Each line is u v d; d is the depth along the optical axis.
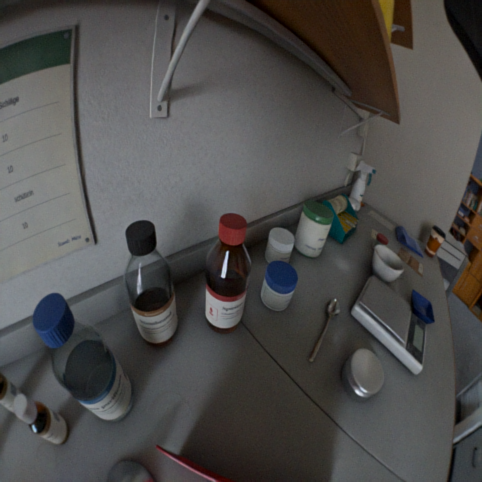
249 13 0.153
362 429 0.171
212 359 0.244
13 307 0.130
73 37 0.092
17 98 0.074
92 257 0.215
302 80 0.354
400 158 0.731
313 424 0.185
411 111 0.613
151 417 0.168
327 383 0.230
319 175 0.615
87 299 0.212
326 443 0.164
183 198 0.290
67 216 0.167
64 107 0.120
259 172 0.391
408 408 0.179
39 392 0.122
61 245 0.171
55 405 0.124
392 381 0.222
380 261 0.399
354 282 0.411
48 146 0.123
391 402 0.194
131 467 0.111
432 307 0.361
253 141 0.341
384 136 0.767
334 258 0.475
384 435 0.157
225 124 0.283
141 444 0.140
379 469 0.122
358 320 0.315
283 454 0.157
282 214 0.501
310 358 0.258
